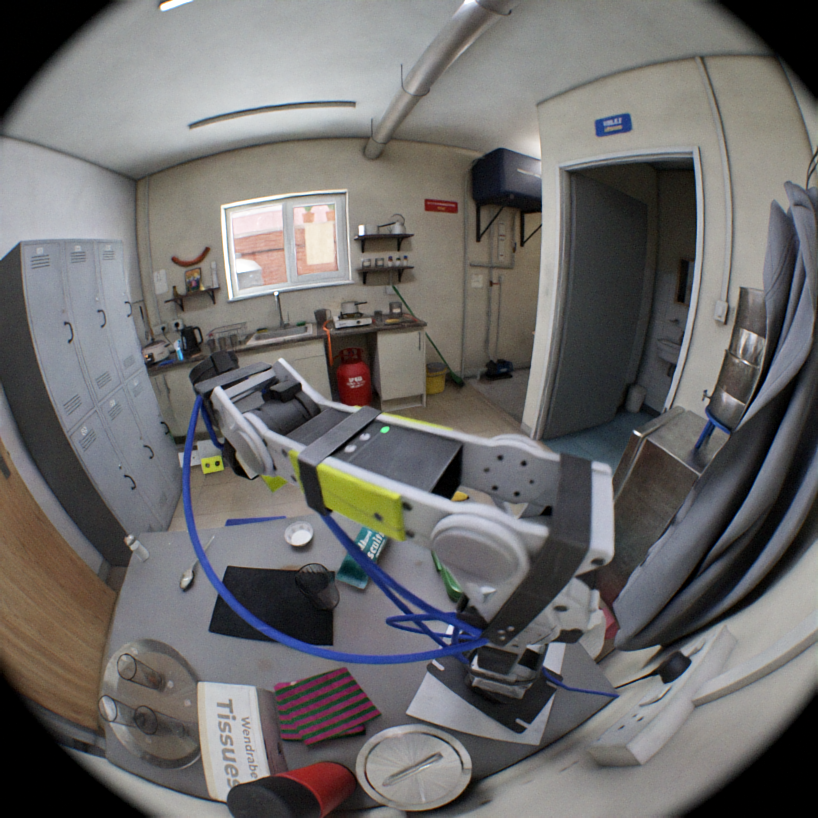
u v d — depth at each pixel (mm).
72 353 652
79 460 643
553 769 96
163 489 1334
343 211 2249
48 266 404
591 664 293
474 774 148
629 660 377
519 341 3397
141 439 1204
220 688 211
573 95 876
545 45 532
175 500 1456
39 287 377
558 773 83
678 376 958
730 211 479
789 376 114
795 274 92
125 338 1114
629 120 690
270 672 303
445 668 329
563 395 1994
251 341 2031
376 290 2578
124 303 1081
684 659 111
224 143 1356
